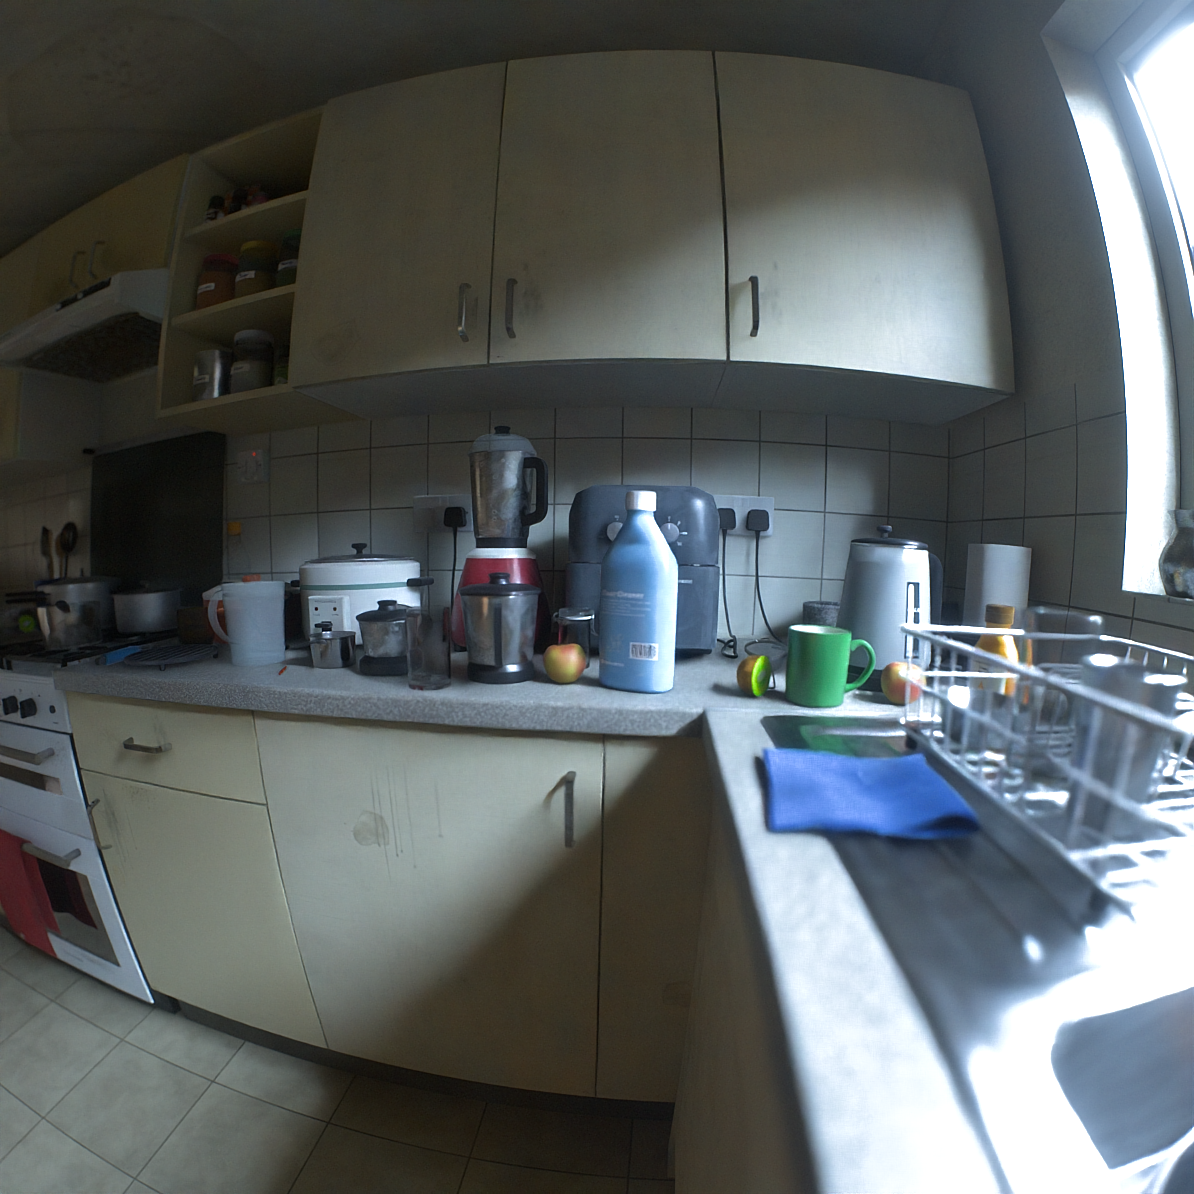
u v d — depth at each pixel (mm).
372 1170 767
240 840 820
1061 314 663
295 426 1233
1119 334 543
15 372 979
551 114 771
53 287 923
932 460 1118
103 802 855
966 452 1047
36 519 1406
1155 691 250
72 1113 672
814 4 719
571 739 720
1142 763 261
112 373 1203
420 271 858
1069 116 468
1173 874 258
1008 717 344
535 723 700
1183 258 447
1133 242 500
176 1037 978
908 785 398
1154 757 259
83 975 1074
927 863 322
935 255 755
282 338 1148
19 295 935
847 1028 194
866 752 530
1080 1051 176
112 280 792
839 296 796
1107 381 592
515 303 856
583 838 746
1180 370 523
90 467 1345
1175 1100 173
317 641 820
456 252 845
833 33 802
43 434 1112
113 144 930
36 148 775
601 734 714
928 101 677
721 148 770
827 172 746
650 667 729
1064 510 739
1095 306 578
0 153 702
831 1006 208
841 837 350
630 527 716
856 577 775
